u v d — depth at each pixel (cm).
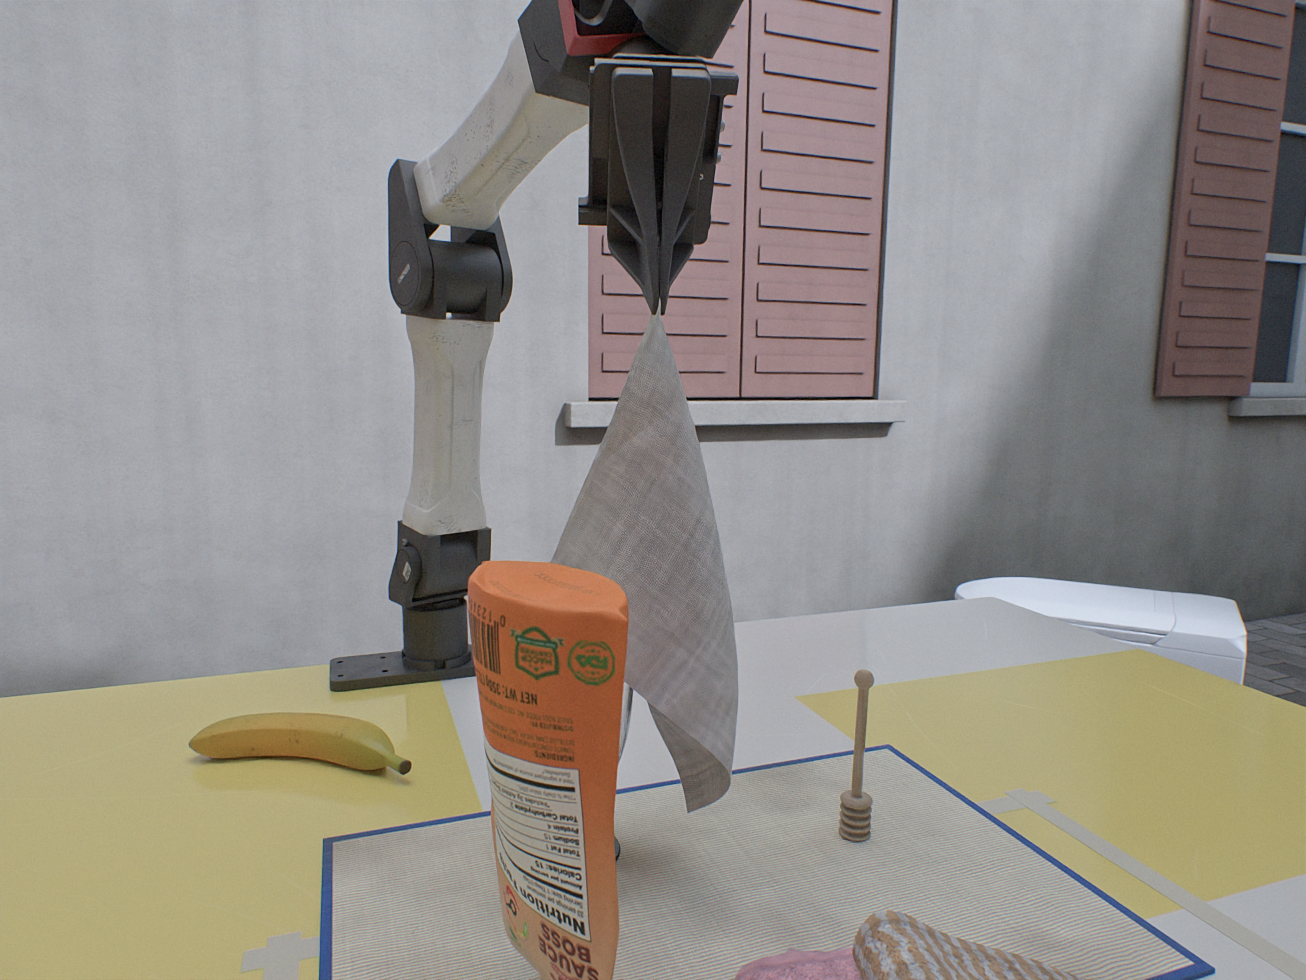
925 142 272.6
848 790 55.2
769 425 266.9
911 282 278.3
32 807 57.7
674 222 45.2
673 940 44.5
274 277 210.8
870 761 65.0
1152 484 331.6
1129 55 297.3
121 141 195.5
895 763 64.7
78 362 198.6
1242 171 318.7
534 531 244.3
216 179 203.4
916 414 286.5
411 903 47.3
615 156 47.0
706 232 51.1
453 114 220.4
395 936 44.6
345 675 79.8
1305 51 345.3
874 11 261.4
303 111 207.9
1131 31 296.1
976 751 67.5
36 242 192.5
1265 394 361.6
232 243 206.5
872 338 278.3
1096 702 77.8
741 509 267.6
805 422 264.6
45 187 191.6
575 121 62.9
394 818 56.7
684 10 49.3
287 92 206.1
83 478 202.3
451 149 68.9
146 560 209.6
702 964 42.7
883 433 282.8
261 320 211.2
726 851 52.7
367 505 226.6
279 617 222.7
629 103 44.1
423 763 64.6
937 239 279.5
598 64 44.1
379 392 223.6
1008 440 302.5
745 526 269.0
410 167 72.1
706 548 45.4
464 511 78.7
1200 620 197.8
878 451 283.1
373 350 221.6
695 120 44.7
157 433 206.5
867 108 264.7
